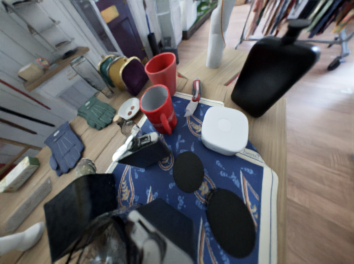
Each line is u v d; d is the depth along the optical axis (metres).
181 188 0.138
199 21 2.495
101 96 0.432
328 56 1.164
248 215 0.109
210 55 0.478
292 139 0.832
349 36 0.980
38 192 0.255
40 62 0.842
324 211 0.602
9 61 0.811
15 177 0.268
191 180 0.140
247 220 0.108
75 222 0.131
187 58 1.946
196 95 0.264
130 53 1.706
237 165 0.178
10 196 0.271
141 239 0.088
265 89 0.163
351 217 0.568
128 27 1.547
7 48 0.788
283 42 0.122
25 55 0.864
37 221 0.217
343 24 0.889
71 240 0.124
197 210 0.160
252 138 0.195
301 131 0.845
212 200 0.123
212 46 0.443
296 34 0.112
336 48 1.194
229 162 0.184
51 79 0.848
